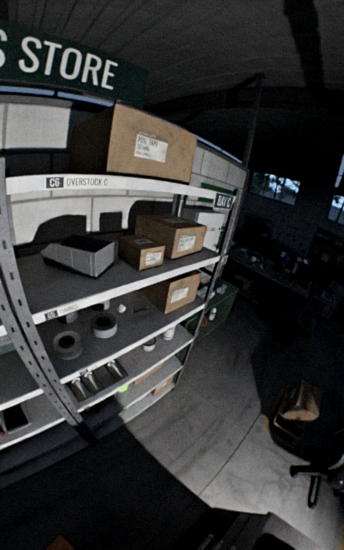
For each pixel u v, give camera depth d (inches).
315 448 43.51
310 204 155.90
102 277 24.60
